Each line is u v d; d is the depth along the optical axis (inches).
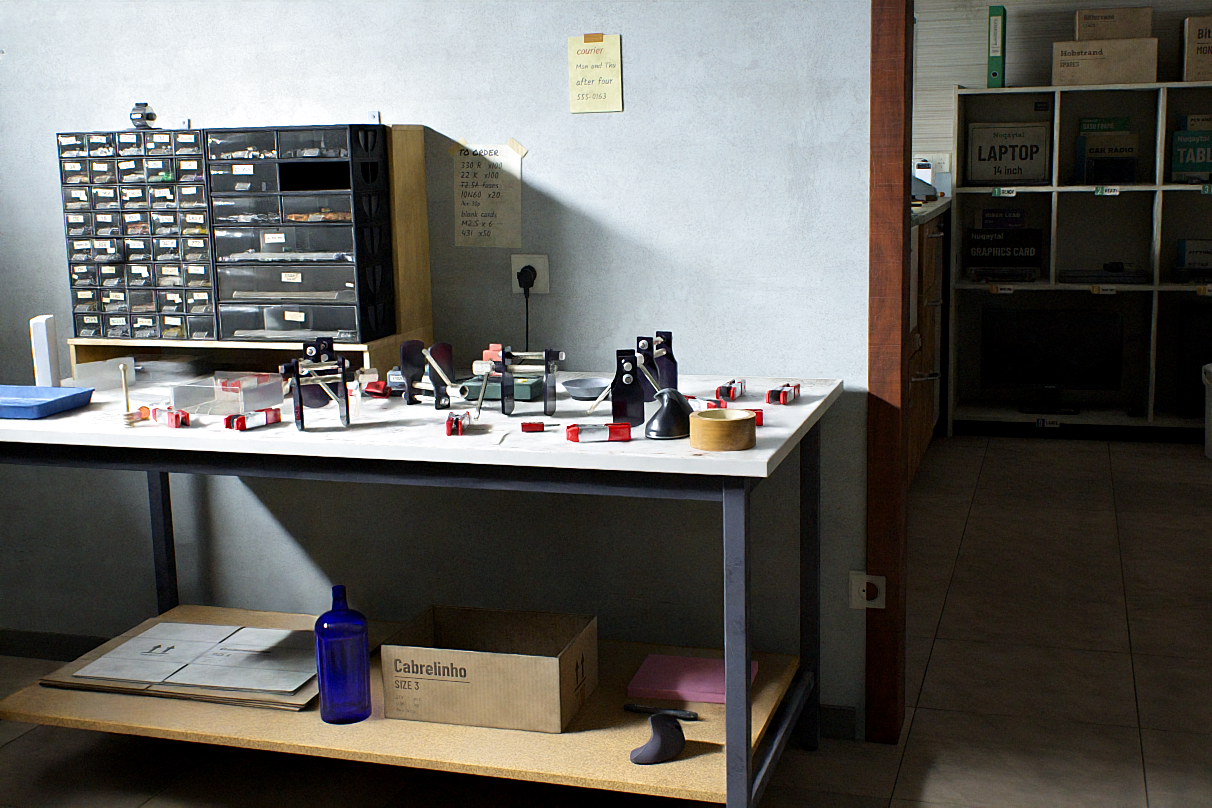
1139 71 216.73
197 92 124.74
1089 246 235.44
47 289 132.93
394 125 113.80
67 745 119.63
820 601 115.97
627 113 113.71
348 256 110.45
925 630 142.31
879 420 111.51
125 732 104.62
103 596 137.12
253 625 125.66
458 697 102.60
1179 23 226.63
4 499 138.62
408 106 119.13
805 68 108.99
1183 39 218.27
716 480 86.45
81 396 106.60
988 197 238.83
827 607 115.88
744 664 87.67
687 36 111.23
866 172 108.99
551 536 122.06
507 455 88.66
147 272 115.25
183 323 119.24
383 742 100.36
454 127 118.25
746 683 87.89
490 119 117.20
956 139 223.84
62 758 117.09
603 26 113.07
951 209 225.90
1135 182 220.59
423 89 118.47
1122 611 146.44
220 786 111.27
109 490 134.78
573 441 89.92
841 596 115.37
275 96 122.59
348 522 127.72
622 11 112.41
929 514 185.44
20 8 128.57
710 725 101.91
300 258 111.37
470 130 117.88
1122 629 141.19
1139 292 234.38
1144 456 215.17
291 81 121.90
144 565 135.08
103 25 126.36
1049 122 231.09
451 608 111.71
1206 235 229.89
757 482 90.40
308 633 120.10
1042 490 196.36
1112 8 218.27
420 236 118.98
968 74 237.37
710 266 113.86
